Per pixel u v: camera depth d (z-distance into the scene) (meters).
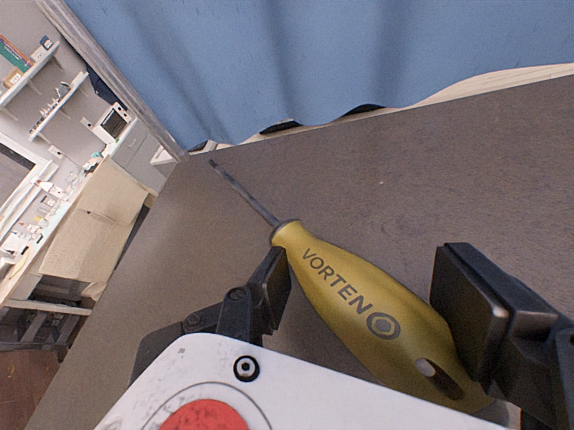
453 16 0.145
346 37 0.182
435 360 0.061
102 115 2.116
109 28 0.273
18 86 1.511
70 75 1.853
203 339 0.054
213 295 0.223
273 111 0.294
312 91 0.224
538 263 0.112
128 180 0.928
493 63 0.166
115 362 0.259
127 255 0.373
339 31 0.178
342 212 0.186
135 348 0.251
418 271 0.138
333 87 0.215
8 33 1.525
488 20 0.148
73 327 1.879
